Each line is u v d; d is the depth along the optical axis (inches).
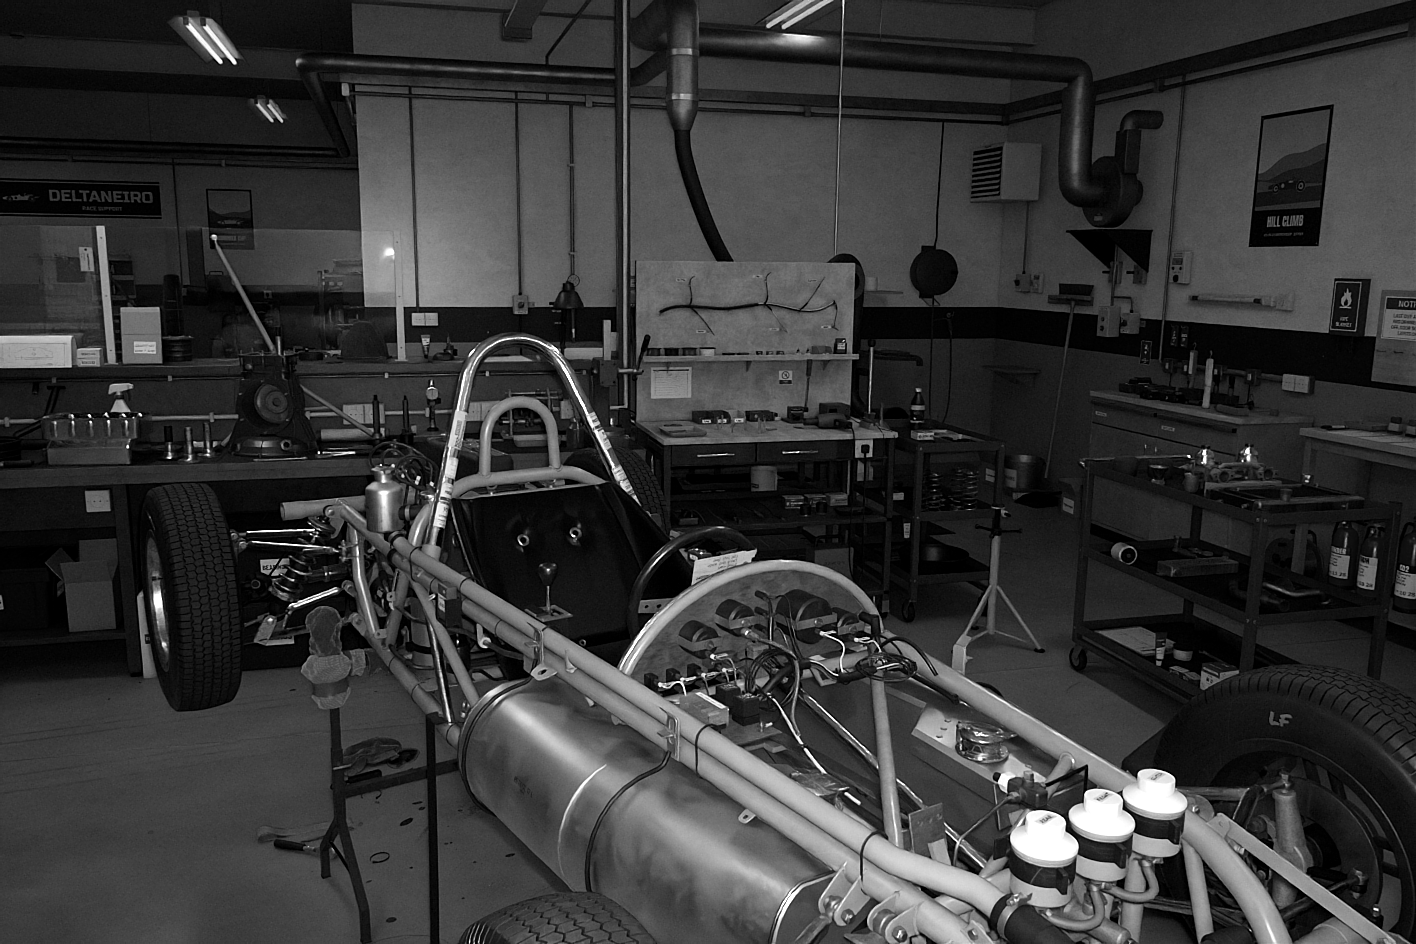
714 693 71.82
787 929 52.90
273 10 336.80
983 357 352.93
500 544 96.16
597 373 194.48
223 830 130.48
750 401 218.42
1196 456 162.99
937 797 72.74
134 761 148.08
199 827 131.11
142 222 518.19
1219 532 233.87
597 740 66.65
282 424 182.85
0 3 331.26
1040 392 329.31
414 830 130.94
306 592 181.02
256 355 180.81
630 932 41.06
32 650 189.30
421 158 299.80
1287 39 229.18
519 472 102.61
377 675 179.58
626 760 64.01
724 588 71.99
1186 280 265.03
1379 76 212.83
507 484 102.42
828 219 331.82
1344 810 66.09
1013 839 50.55
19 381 185.72
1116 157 274.94
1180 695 159.81
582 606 97.16
